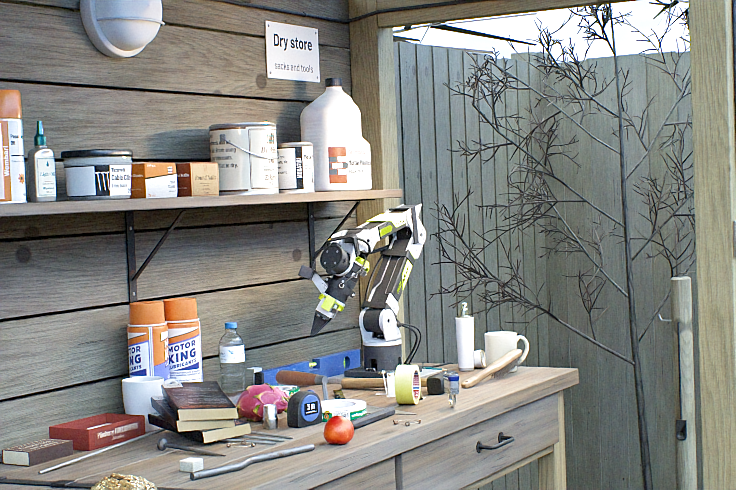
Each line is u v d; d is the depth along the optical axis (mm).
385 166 3586
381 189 3579
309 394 2612
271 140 2959
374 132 3580
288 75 3342
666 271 4759
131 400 2607
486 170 4546
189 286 2990
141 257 2848
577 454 4973
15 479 2197
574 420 4972
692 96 3138
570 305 4955
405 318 4038
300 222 3388
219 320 3085
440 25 11823
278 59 3305
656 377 4803
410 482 2550
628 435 4868
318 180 3259
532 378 3137
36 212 2274
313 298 3436
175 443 2481
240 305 3158
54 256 2620
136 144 2838
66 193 2652
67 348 2648
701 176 3138
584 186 4897
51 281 2612
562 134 4930
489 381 3115
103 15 2684
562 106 4927
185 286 2977
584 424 4951
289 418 2603
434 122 4221
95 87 2851
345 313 3573
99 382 2731
